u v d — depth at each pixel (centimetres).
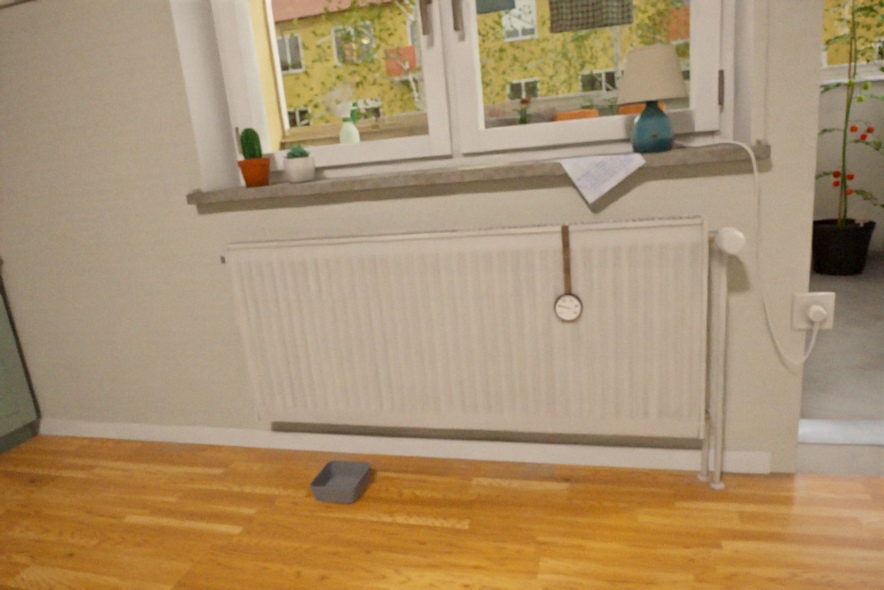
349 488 145.2
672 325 129.5
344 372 154.9
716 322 136.9
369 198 151.2
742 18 128.4
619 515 132.6
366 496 149.9
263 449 179.9
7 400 191.7
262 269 153.1
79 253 181.1
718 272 133.9
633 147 135.2
